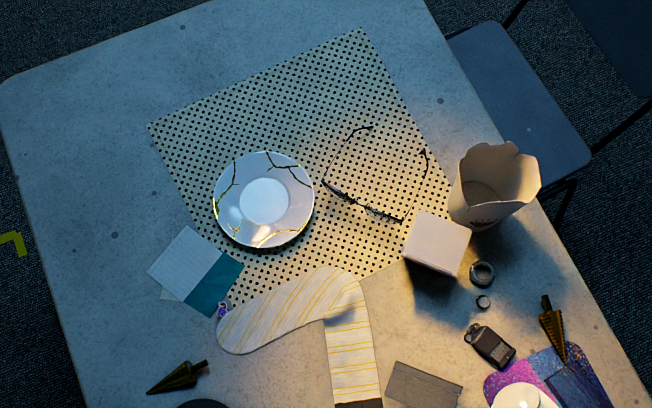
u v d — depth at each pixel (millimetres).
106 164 1062
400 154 1054
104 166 1061
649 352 1668
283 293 988
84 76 1112
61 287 1002
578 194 1799
